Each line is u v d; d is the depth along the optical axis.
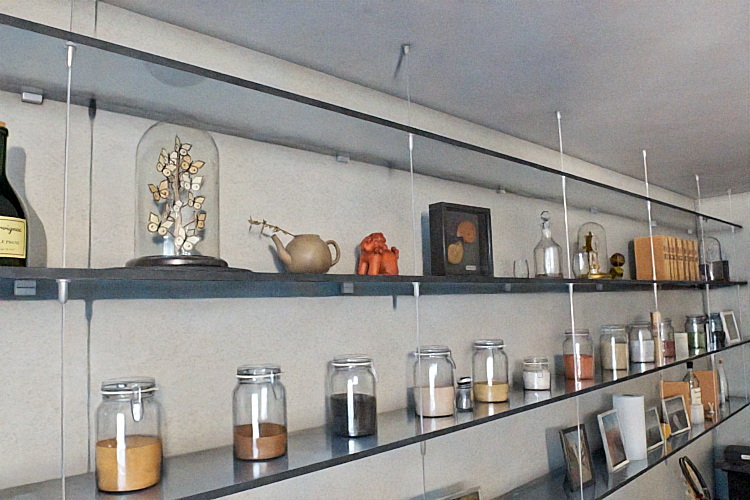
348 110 1.101
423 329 1.566
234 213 1.187
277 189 1.269
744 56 1.354
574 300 2.195
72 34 0.752
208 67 1.174
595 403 2.245
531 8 1.114
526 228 1.994
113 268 0.848
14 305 0.888
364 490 1.364
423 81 1.472
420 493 1.499
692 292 3.221
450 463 1.594
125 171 1.034
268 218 1.245
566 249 2.187
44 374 0.909
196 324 1.105
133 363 1.012
